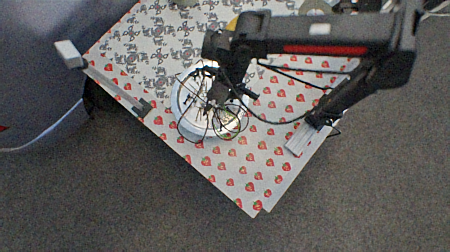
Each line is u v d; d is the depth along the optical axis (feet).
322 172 5.042
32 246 4.779
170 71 2.478
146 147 5.173
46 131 3.307
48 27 2.315
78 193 4.984
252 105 2.406
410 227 4.810
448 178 5.002
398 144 5.154
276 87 2.443
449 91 5.392
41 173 5.073
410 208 4.884
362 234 4.788
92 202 4.946
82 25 2.599
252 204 2.211
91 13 2.591
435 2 1.758
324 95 1.855
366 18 0.936
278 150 2.311
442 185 4.973
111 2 2.706
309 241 4.768
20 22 2.091
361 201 4.918
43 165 5.107
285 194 4.955
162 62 2.500
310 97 2.419
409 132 5.206
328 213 4.874
